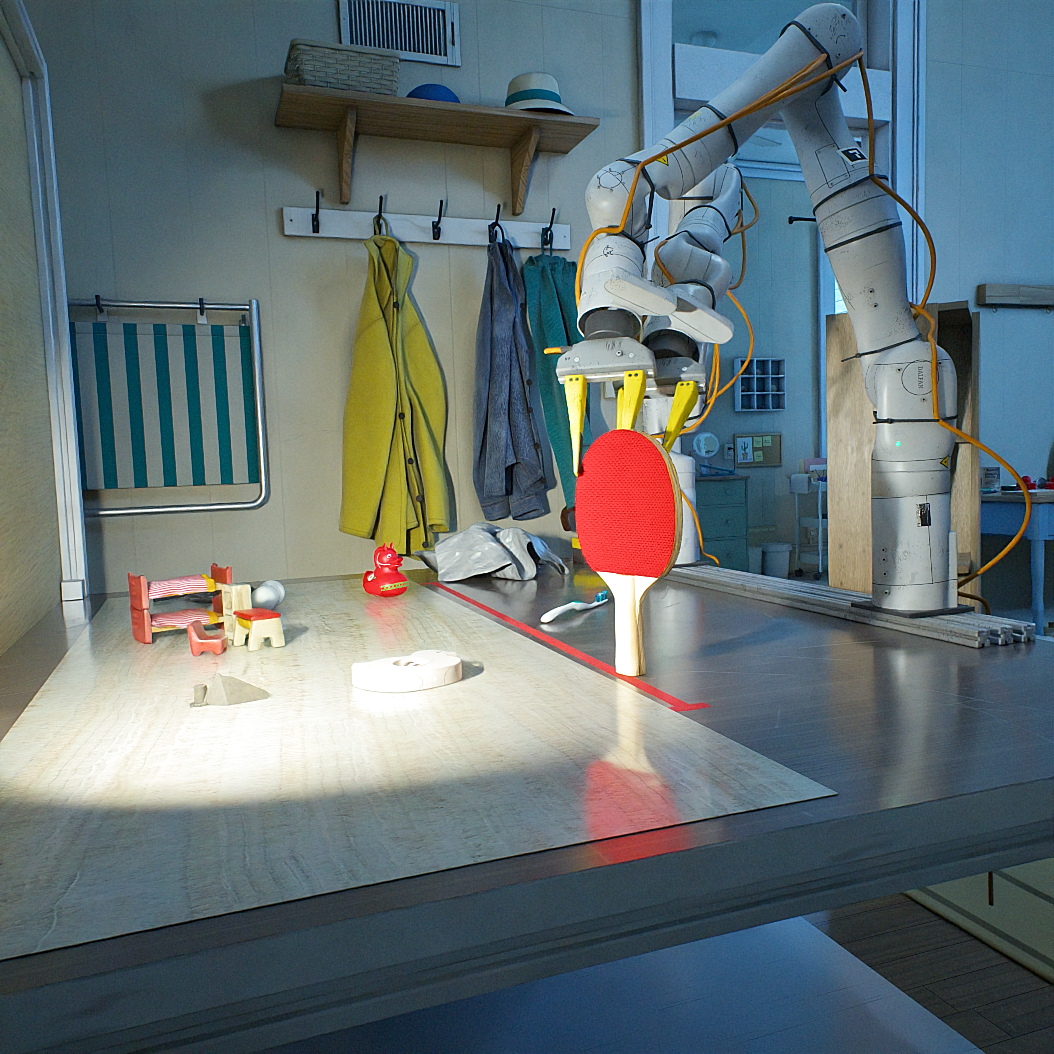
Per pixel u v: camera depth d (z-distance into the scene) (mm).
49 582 1581
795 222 7101
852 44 1085
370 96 2307
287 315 2496
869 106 1099
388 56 2343
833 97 1163
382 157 2562
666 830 547
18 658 1160
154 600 1619
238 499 2477
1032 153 3383
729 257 6915
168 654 1141
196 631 1121
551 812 579
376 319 2440
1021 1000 1591
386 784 642
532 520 2779
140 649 1182
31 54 1577
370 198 2556
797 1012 1200
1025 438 3452
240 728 797
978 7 3258
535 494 2647
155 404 2340
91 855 543
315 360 2528
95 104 2309
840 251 1127
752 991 1248
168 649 1174
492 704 844
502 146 2665
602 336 1016
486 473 2593
